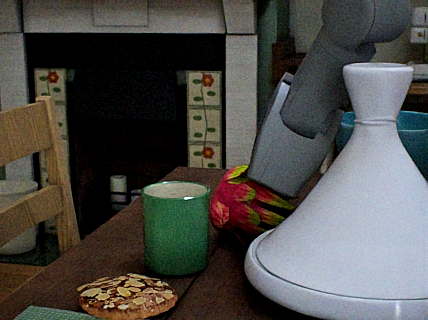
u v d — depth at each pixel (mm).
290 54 3070
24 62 3143
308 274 686
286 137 829
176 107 3007
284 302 685
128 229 982
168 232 794
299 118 827
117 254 885
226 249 901
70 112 3104
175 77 3032
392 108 713
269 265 726
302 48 3248
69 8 3049
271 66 2937
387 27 744
